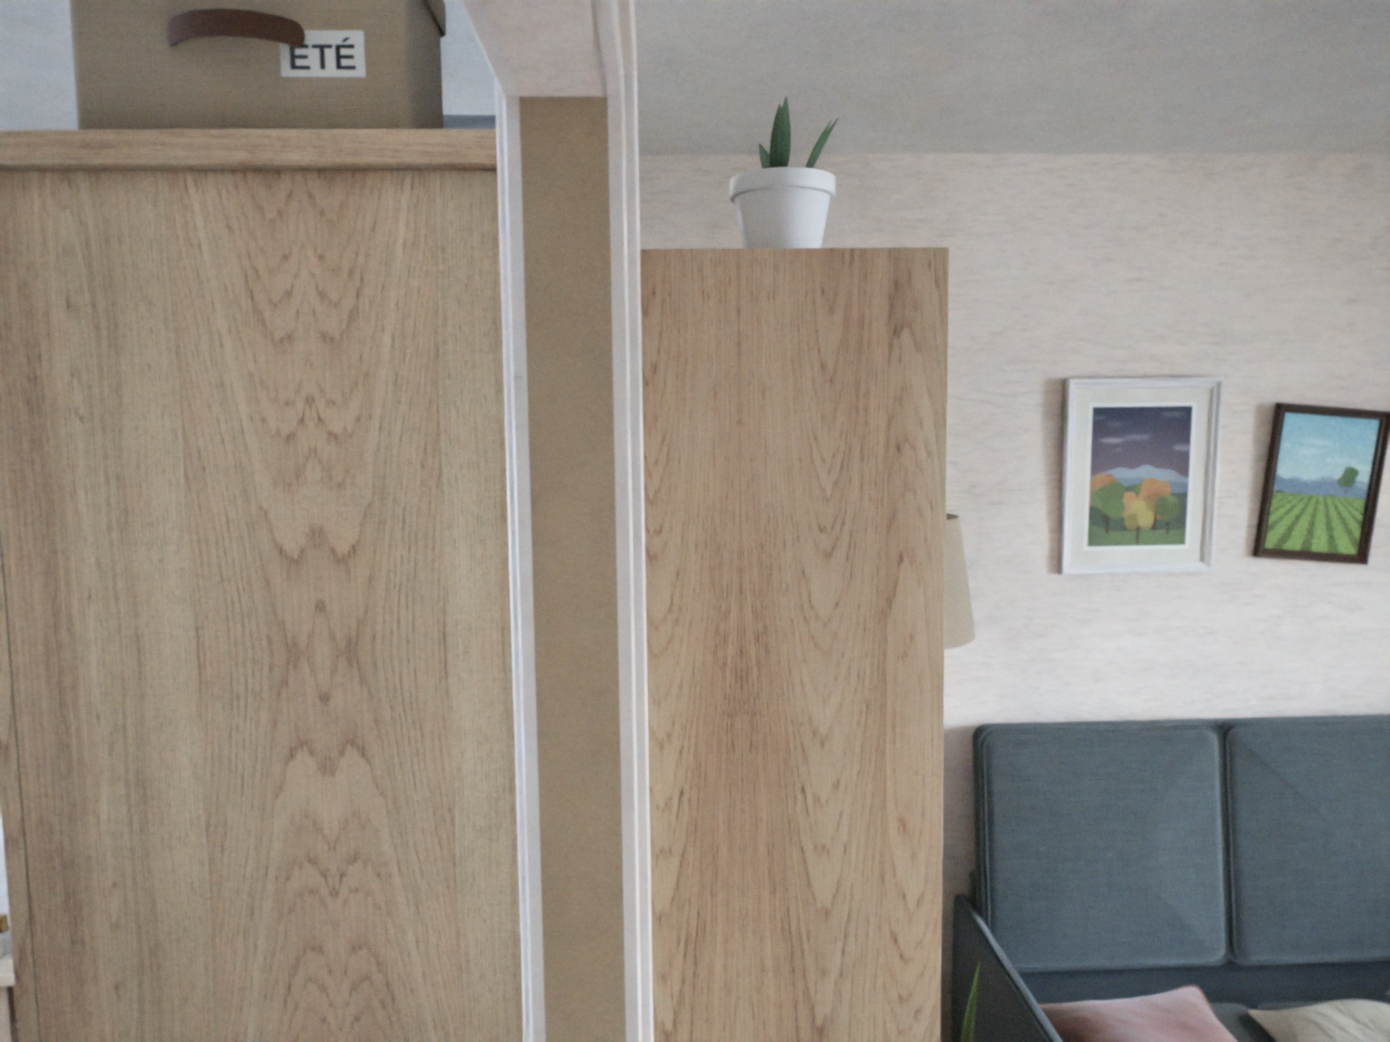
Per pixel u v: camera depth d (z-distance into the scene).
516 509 0.849
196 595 0.949
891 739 0.994
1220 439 2.655
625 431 0.845
